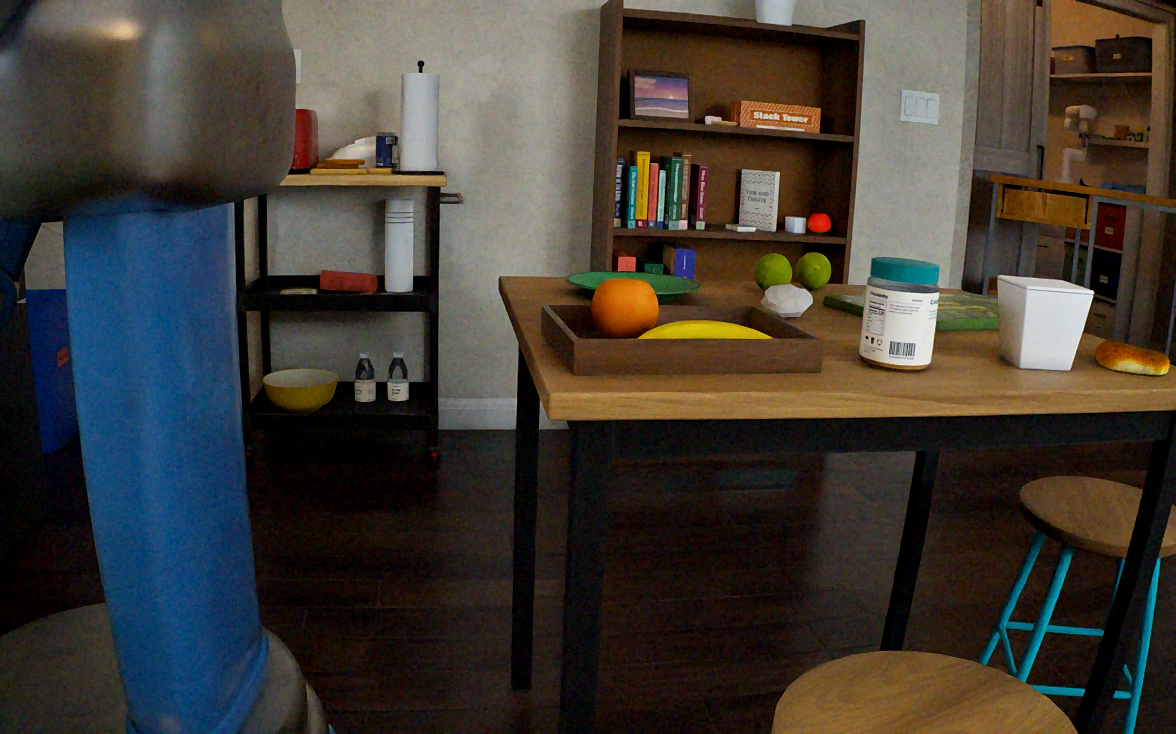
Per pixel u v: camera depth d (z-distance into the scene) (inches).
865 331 37.00
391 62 108.42
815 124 109.43
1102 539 47.17
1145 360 37.10
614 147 103.17
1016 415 36.00
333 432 117.66
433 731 57.60
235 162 32.29
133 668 35.24
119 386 32.02
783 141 116.46
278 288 110.89
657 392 31.99
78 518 85.77
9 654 42.76
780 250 120.25
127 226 30.69
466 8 107.87
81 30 26.42
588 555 34.57
